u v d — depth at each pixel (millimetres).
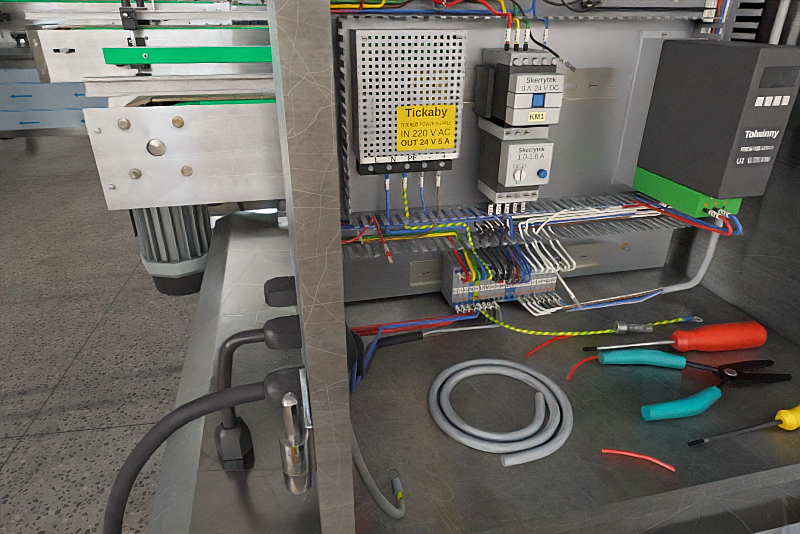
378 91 457
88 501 967
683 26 536
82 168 2968
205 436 412
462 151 540
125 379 1285
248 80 748
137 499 971
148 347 1407
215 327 556
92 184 2700
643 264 663
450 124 485
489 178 511
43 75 1592
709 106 453
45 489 991
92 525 922
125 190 773
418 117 475
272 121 776
